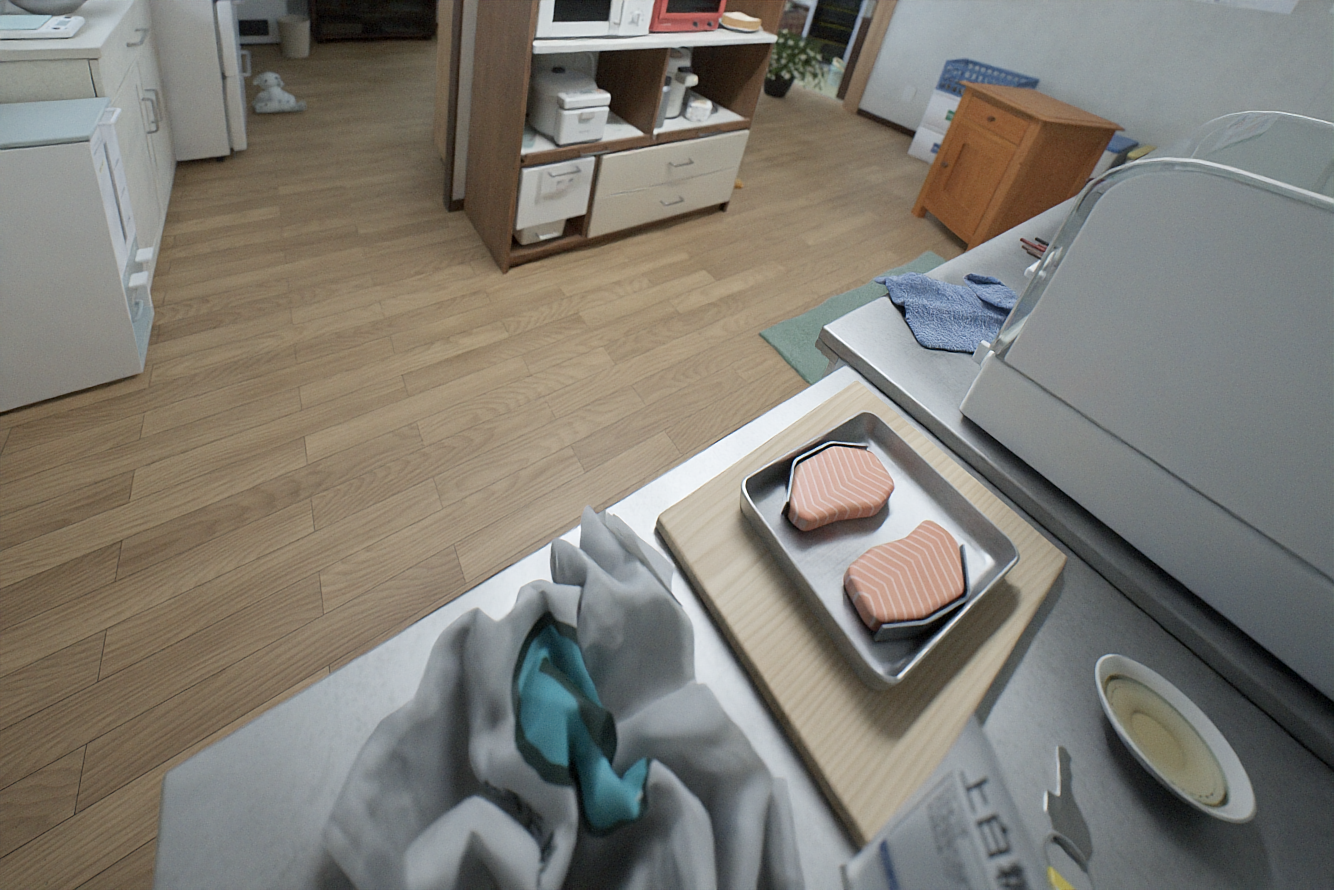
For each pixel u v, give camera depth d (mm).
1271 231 405
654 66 1960
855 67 4237
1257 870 336
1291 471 406
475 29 1955
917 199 2671
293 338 1537
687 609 426
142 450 1205
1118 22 2797
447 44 2281
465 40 1952
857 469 513
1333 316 384
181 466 1184
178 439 1237
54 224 1138
